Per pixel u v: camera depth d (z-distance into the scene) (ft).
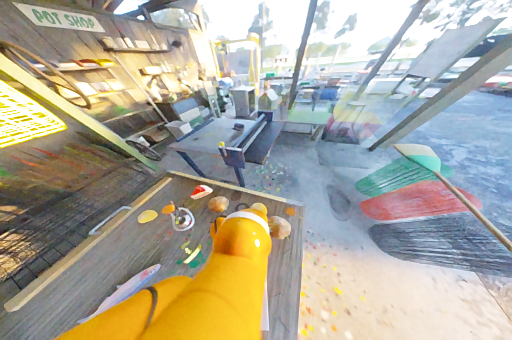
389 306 2.438
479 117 8.476
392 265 2.901
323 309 2.460
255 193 2.011
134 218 1.867
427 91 14.384
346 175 5.151
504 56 2.876
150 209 1.971
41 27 4.159
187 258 1.410
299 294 1.162
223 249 0.483
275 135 3.303
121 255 1.500
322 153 6.422
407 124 4.653
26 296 1.224
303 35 5.326
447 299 2.461
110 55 5.733
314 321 2.355
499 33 116.678
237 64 22.058
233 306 0.278
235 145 2.472
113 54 5.797
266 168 5.792
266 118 3.952
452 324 2.236
